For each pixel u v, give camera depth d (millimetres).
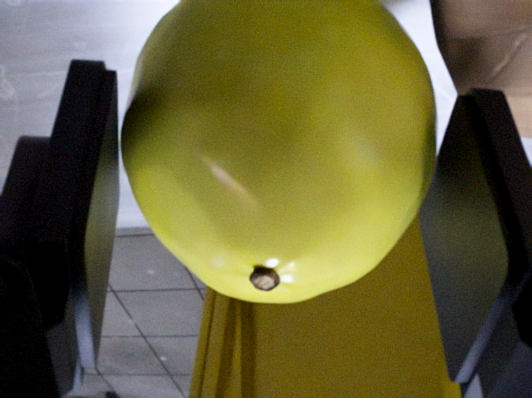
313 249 115
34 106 192
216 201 115
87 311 109
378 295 1138
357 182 116
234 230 114
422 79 127
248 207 113
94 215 109
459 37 131
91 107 116
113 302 1873
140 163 124
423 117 125
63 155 108
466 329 119
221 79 116
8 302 95
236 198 114
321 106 114
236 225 114
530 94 140
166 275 1758
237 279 118
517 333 105
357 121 116
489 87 141
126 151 130
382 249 127
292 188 113
